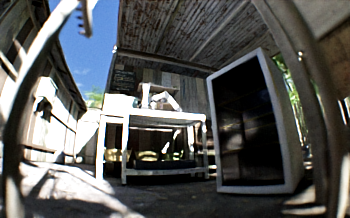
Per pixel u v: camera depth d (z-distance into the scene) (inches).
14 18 40.95
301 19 10.66
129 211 21.74
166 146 102.65
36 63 11.53
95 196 28.54
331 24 13.13
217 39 109.26
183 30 101.50
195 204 26.55
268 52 119.54
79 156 199.21
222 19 89.29
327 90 9.28
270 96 28.70
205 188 43.11
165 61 135.53
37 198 16.54
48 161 108.65
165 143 103.18
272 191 23.53
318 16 15.03
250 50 119.51
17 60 56.11
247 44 111.99
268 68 29.99
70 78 136.55
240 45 114.83
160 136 103.66
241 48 118.32
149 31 101.89
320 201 12.12
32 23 61.13
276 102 27.38
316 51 9.89
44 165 76.99
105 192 34.69
